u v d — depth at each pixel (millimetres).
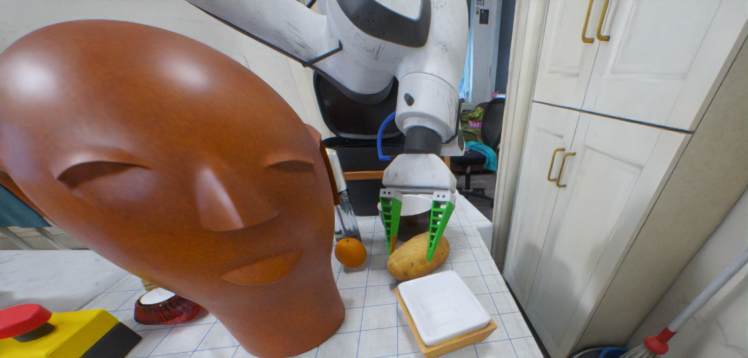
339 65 349
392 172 378
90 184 142
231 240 182
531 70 982
